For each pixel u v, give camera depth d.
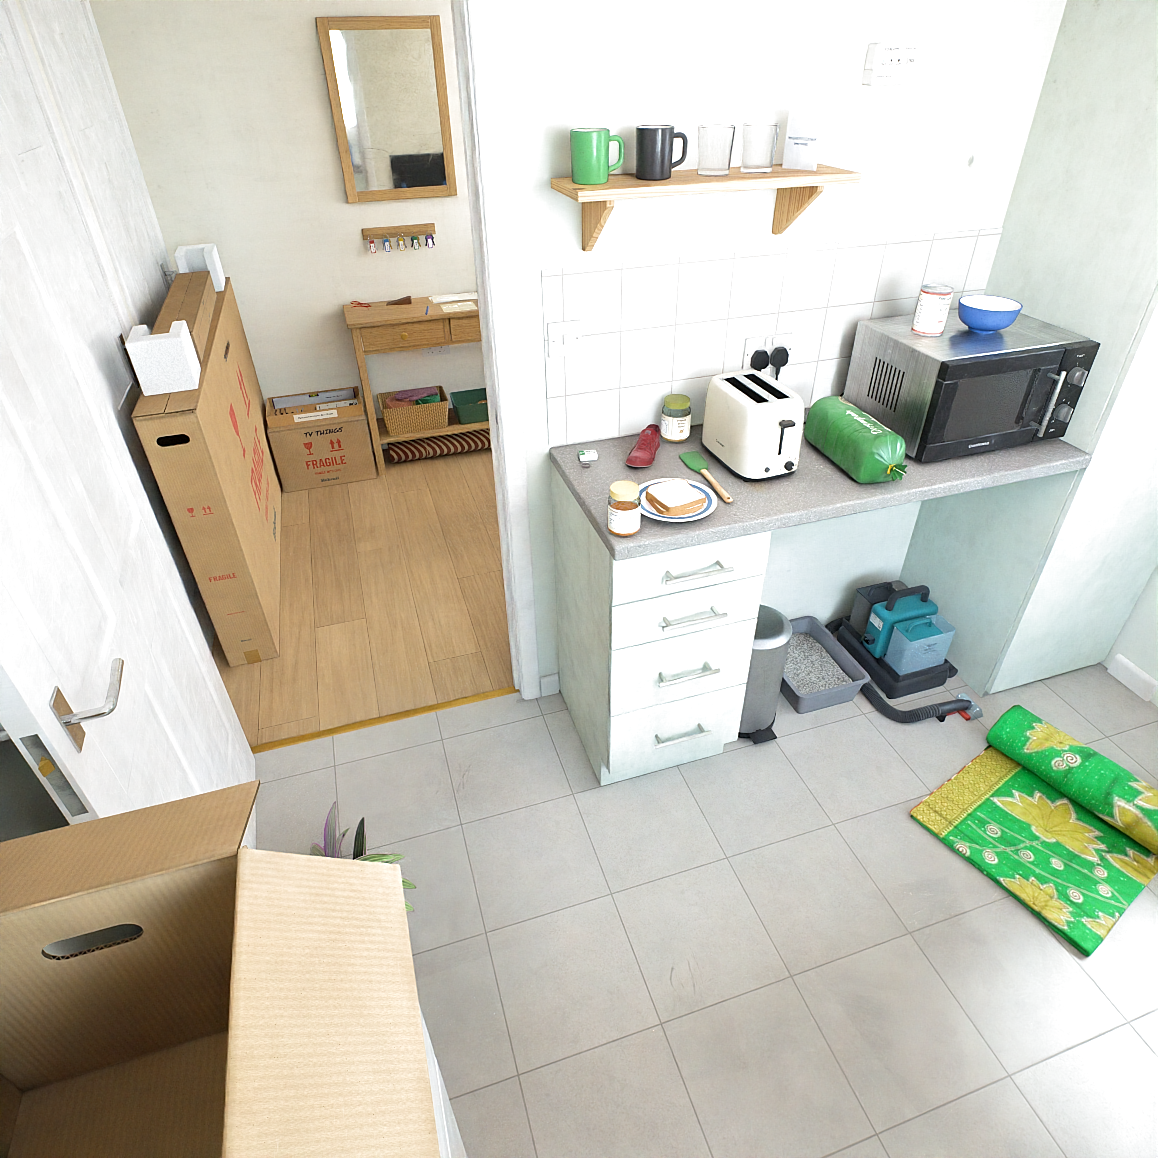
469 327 3.514
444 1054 1.618
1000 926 1.830
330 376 3.758
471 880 1.957
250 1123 0.527
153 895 0.704
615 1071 1.586
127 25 2.790
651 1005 1.695
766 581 2.546
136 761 1.311
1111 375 1.826
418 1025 0.656
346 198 3.339
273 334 3.564
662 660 1.868
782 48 1.616
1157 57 1.584
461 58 1.485
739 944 1.807
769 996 1.706
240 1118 0.526
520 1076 1.581
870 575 2.697
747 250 1.853
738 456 1.799
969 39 1.728
